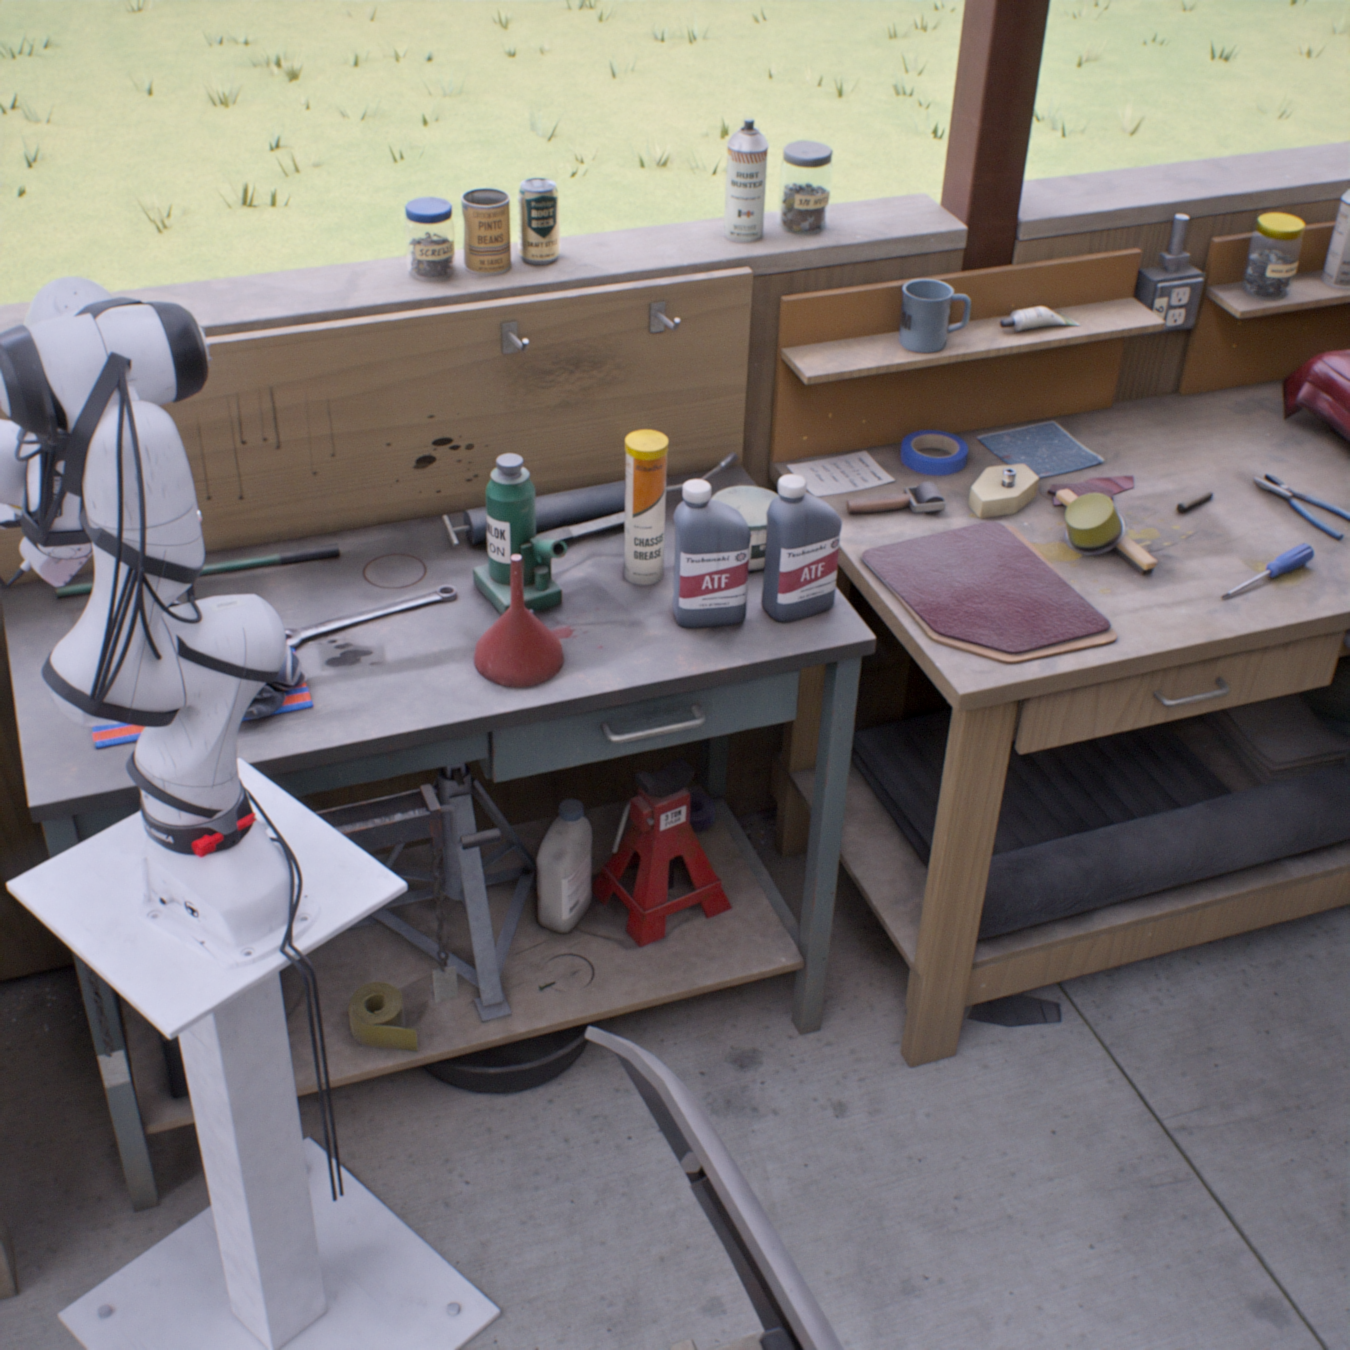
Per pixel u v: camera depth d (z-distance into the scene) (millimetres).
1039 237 3061
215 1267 2766
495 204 2802
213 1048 2274
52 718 2473
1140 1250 2848
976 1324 2734
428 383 2775
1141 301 3182
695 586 2634
